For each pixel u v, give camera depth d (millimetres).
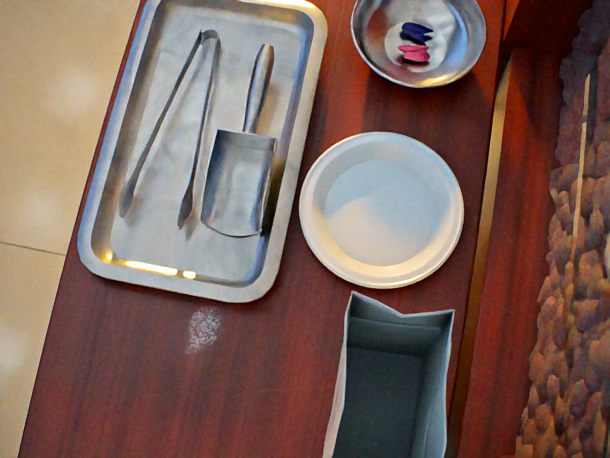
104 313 656
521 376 639
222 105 705
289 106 703
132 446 627
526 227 673
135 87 697
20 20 1530
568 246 586
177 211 679
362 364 643
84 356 647
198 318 655
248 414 634
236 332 652
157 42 720
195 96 707
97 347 649
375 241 667
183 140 696
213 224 672
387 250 665
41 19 1530
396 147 680
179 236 673
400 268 656
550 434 548
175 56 718
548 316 616
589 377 477
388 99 706
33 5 1539
